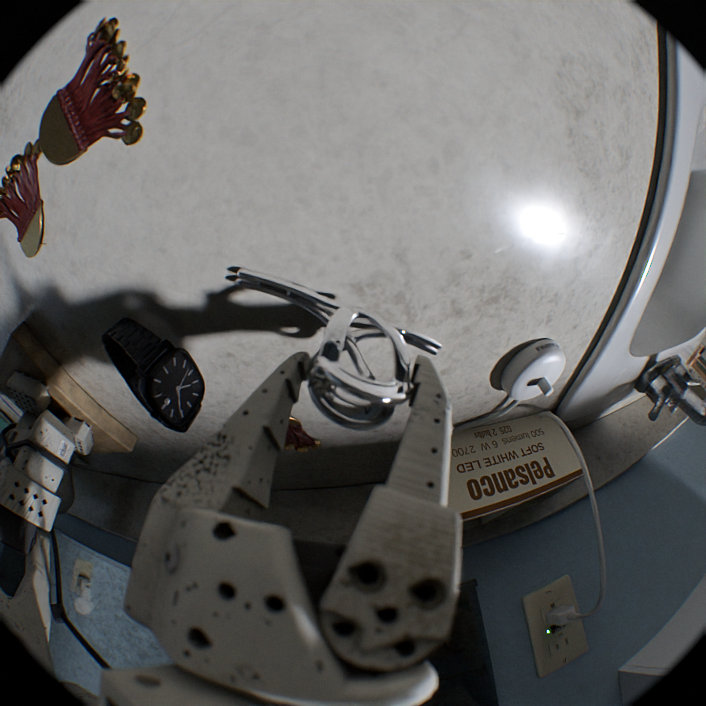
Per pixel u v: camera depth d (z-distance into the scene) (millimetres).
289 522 241
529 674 76
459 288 115
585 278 113
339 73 51
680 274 208
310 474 244
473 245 100
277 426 72
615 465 220
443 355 144
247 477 53
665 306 234
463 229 95
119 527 203
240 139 63
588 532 182
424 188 83
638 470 212
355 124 65
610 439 252
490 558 199
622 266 107
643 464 215
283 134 65
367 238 96
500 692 70
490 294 118
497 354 149
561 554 176
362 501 258
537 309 127
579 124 56
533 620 125
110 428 151
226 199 77
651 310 233
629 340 143
